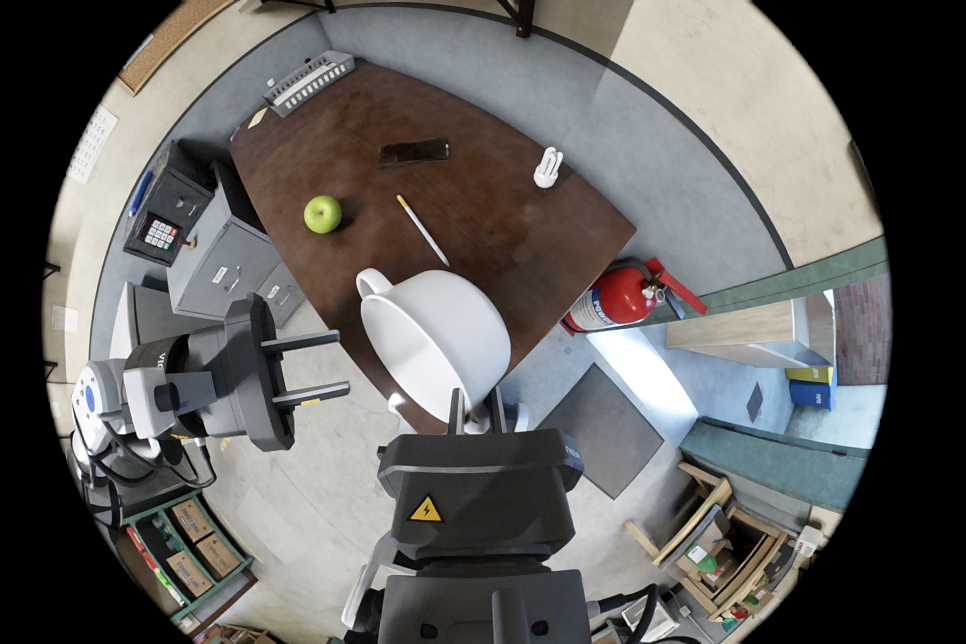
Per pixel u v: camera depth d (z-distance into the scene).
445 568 0.064
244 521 1.026
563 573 0.054
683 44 0.097
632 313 0.485
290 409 0.152
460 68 0.428
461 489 0.101
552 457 0.110
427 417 0.422
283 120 0.544
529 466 0.108
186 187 0.416
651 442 1.068
